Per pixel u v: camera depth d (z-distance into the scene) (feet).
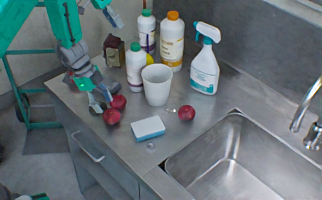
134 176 3.875
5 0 2.471
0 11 2.446
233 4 4.204
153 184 3.706
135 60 4.288
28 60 8.262
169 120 4.306
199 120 4.308
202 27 4.085
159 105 4.452
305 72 3.906
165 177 3.763
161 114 4.372
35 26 7.929
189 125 4.253
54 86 4.703
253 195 4.521
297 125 3.190
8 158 7.567
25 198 5.442
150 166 3.856
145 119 4.169
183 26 4.498
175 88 4.686
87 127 4.270
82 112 4.390
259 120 4.311
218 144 4.608
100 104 4.383
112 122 4.162
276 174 4.395
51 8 3.231
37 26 7.962
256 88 4.484
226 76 4.790
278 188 4.476
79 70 3.770
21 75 8.347
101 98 4.555
